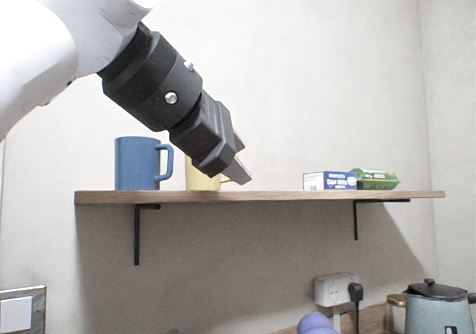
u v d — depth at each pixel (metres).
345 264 0.948
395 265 1.062
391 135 1.115
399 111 1.151
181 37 0.748
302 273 0.864
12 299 0.533
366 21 1.103
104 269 0.622
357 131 1.028
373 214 1.030
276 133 0.863
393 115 1.131
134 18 0.271
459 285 1.111
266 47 0.872
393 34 1.176
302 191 0.610
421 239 1.147
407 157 1.150
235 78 0.813
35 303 0.555
